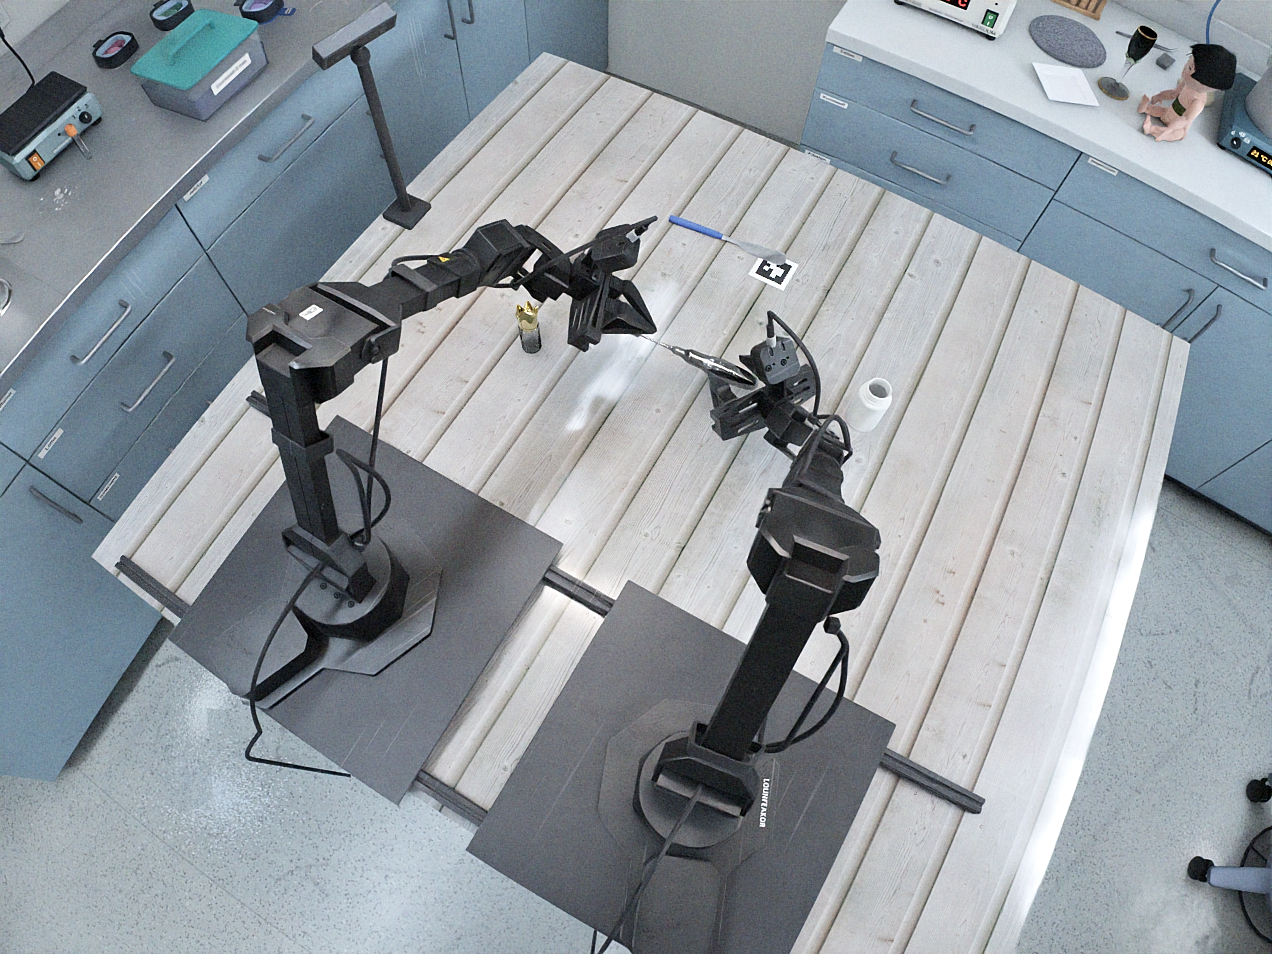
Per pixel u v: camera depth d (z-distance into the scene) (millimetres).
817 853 843
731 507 1043
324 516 744
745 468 1067
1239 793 1672
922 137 1502
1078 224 1473
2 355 1029
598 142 1315
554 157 1296
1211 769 1698
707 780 718
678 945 752
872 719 908
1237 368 1526
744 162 1307
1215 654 1822
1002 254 1250
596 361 1129
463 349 1129
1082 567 1024
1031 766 912
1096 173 1358
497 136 1315
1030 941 1538
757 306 1180
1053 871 1603
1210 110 1375
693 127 1339
